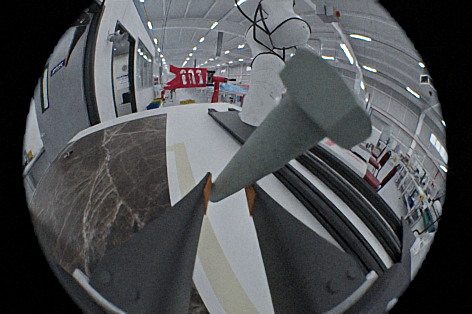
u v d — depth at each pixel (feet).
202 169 0.795
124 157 0.771
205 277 0.308
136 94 5.935
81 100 1.245
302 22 0.464
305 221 0.537
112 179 0.566
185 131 1.261
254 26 0.738
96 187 0.467
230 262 0.371
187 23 18.369
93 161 0.643
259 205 0.203
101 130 1.210
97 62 1.185
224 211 0.565
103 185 0.503
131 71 4.478
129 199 0.497
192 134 1.211
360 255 0.259
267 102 1.122
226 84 12.565
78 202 0.312
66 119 1.011
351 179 0.808
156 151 0.893
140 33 3.555
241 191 0.682
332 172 0.763
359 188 0.723
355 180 0.762
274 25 0.597
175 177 0.703
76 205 0.288
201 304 0.213
